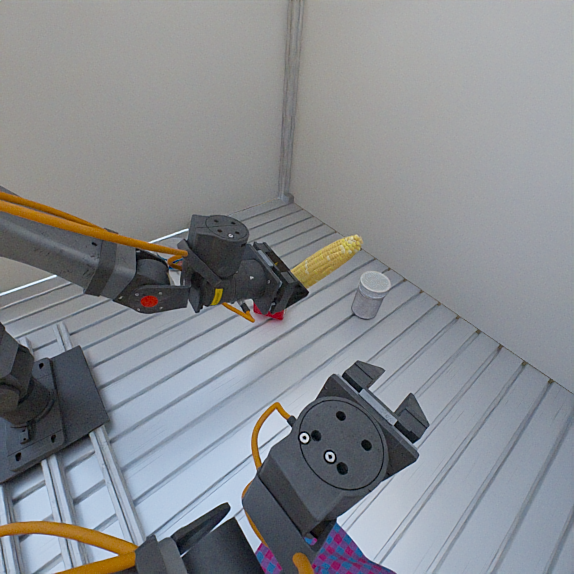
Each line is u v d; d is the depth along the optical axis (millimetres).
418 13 539
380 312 733
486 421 557
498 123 517
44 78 532
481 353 665
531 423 560
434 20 525
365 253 894
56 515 408
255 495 189
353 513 456
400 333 693
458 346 675
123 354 610
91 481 454
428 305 760
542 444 534
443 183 634
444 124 584
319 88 778
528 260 570
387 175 732
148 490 454
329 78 741
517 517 465
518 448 526
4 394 397
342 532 429
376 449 177
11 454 441
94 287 330
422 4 529
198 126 755
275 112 870
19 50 493
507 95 492
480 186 581
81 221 311
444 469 507
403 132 654
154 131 698
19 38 485
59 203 664
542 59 443
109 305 697
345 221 915
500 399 597
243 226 386
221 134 807
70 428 481
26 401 446
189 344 637
